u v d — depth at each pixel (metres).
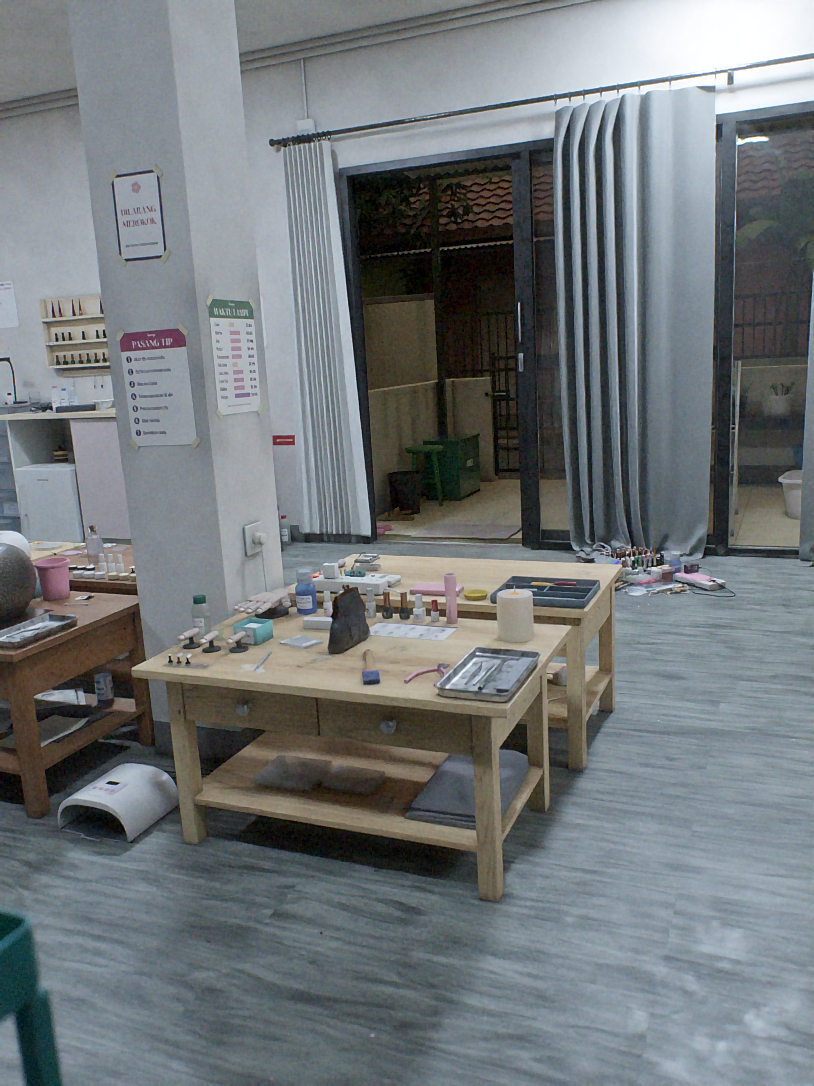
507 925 1.803
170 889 1.990
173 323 2.349
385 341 7.734
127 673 3.031
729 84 4.208
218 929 1.841
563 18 4.422
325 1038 1.532
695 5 4.195
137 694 2.709
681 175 4.317
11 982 0.559
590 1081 1.413
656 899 1.860
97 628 2.512
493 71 4.600
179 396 2.389
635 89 4.367
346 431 5.287
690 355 4.490
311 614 2.408
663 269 4.431
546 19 4.453
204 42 2.299
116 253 2.370
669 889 1.891
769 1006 1.549
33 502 5.763
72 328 5.946
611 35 4.357
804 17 4.043
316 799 2.103
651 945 1.721
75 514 5.655
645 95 4.258
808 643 3.314
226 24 2.382
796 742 2.529
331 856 2.086
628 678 3.071
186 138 2.246
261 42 4.882
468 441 6.890
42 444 6.017
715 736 2.595
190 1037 1.552
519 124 4.607
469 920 1.826
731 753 2.485
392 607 2.550
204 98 2.307
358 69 4.863
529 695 2.073
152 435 2.449
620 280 4.551
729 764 2.422
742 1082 1.396
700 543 4.645
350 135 4.958
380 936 1.791
